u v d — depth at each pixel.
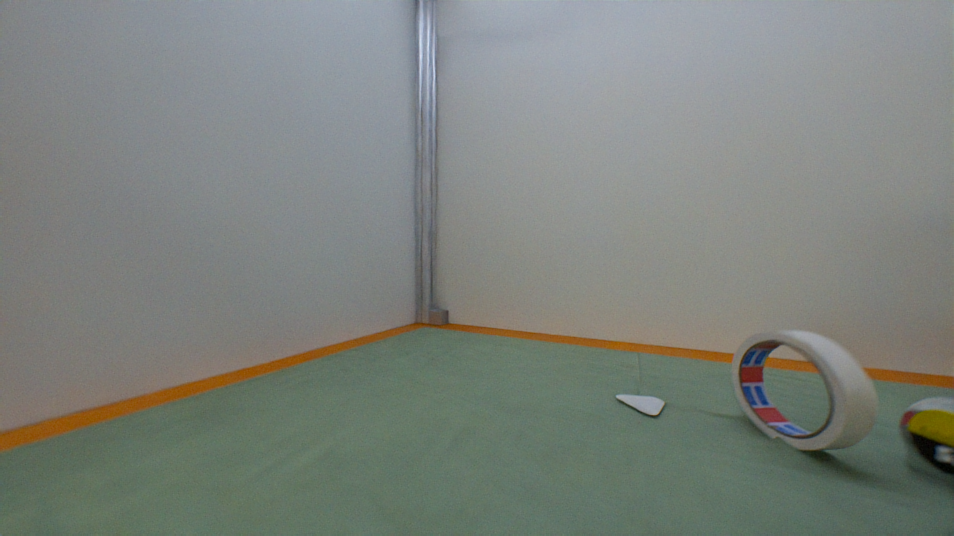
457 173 0.814
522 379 0.431
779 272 0.530
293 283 0.536
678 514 0.198
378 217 0.712
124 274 0.355
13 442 0.270
